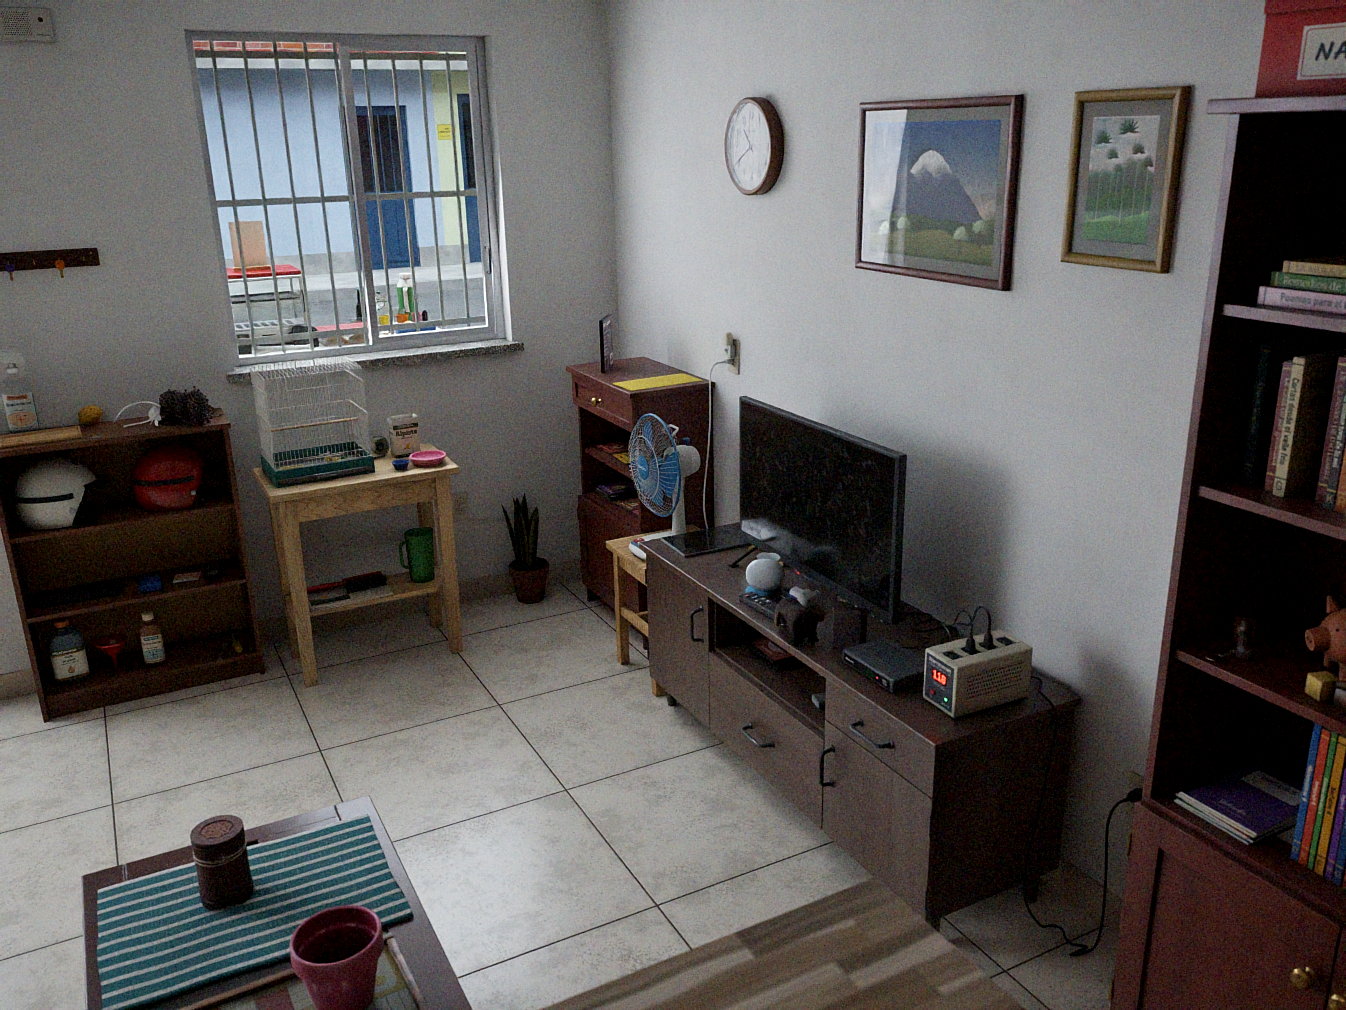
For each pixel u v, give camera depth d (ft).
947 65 8.549
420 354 13.333
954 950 4.252
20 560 11.944
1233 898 6.250
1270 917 6.026
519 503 14.443
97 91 11.244
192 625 13.045
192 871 7.029
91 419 11.816
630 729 11.446
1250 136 5.569
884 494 8.819
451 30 12.667
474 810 10.134
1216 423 6.050
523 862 9.399
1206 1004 6.545
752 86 10.949
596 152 13.853
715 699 10.531
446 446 13.968
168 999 6.399
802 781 9.329
